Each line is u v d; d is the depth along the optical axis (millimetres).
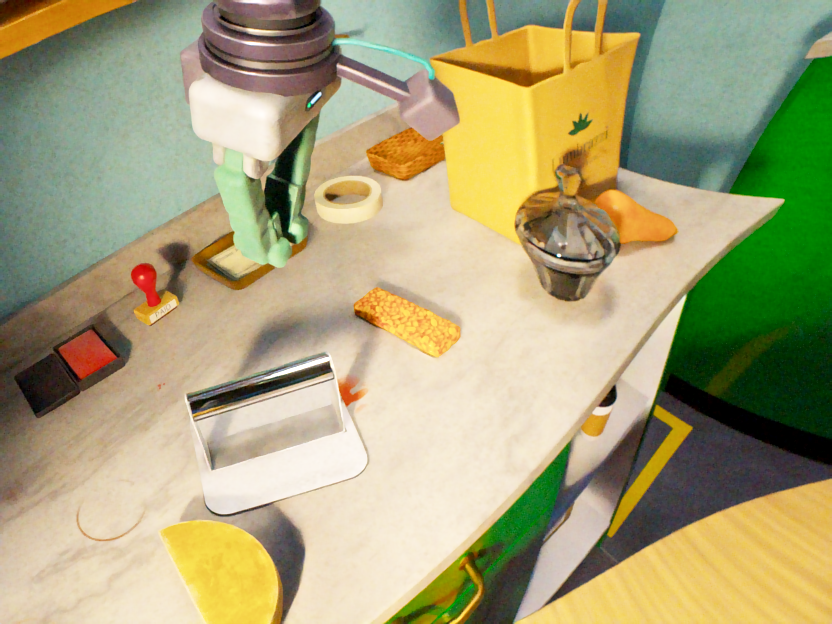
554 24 950
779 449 1034
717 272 963
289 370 531
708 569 407
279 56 246
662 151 1227
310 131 335
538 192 574
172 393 689
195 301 790
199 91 274
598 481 1031
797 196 812
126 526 587
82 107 712
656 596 415
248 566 480
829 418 926
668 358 733
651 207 596
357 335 647
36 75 669
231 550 495
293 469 558
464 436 512
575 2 451
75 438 695
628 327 500
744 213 531
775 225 849
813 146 773
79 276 812
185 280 830
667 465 1130
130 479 625
